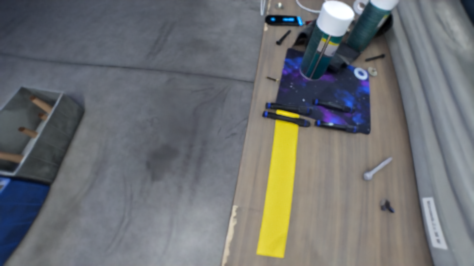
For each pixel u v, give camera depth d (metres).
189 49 1.750
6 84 1.637
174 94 1.560
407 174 0.405
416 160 0.404
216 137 1.419
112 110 1.509
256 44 1.772
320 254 0.347
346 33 0.573
